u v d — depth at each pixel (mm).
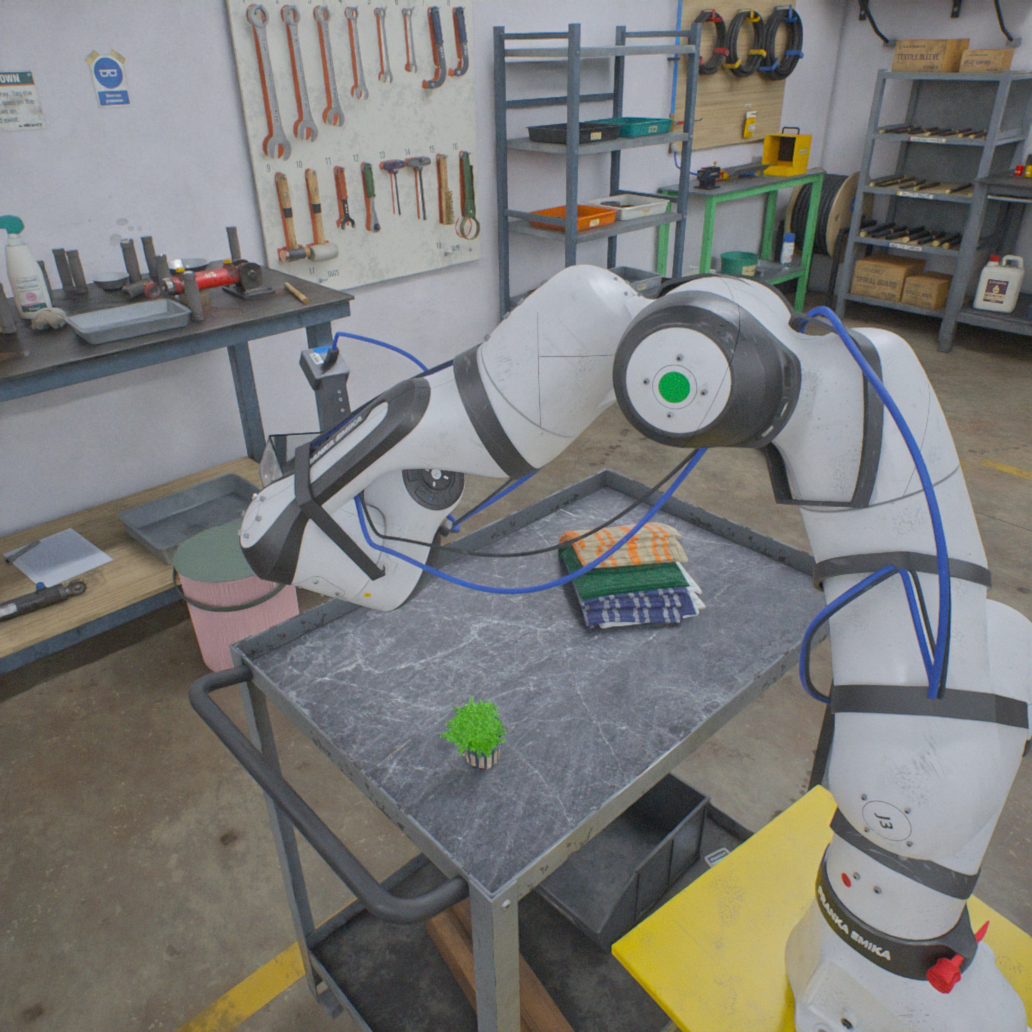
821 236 5096
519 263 3938
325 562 759
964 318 4496
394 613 1164
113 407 2882
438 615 1158
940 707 542
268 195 2958
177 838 1870
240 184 2911
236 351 2948
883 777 547
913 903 663
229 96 2784
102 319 2220
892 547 556
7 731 2172
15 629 2252
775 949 824
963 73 4244
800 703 2215
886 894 670
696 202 4694
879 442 537
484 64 3421
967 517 564
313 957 1338
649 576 1166
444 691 1022
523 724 971
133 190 2684
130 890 1756
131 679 2343
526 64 3565
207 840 1864
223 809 1939
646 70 4064
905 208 5136
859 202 4847
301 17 2821
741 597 1183
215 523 2727
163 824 1904
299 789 1987
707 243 4317
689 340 519
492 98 3507
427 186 3399
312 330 2474
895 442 541
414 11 3093
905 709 552
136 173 2672
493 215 3730
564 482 3344
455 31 3238
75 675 2362
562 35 3101
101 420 2869
